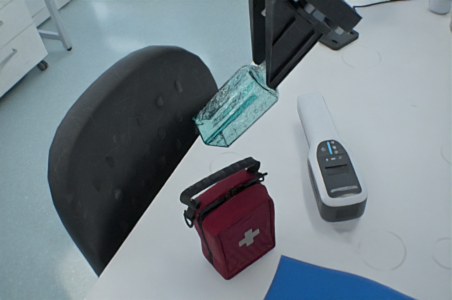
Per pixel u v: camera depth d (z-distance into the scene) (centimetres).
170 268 59.3
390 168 66.1
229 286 56.5
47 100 238.3
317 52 87.9
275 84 42.3
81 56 264.0
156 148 74.0
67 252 169.5
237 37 255.6
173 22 276.4
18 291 159.6
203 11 281.2
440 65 81.0
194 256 60.2
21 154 211.3
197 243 61.5
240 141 73.8
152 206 66.9
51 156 57.3
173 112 75.2
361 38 89.6
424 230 58.1
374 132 71.4
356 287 54.0
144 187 72.9
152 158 73.7
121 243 67.6
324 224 61.0
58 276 162.5
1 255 171.8
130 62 67.5
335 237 59.4
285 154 70.6
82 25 290.7
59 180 56.0
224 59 242.3
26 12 231.7
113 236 65.1
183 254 60.6
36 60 248.0
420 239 57.3
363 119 73.7
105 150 63.4
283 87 81.8
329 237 59.5
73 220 56.7
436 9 92.2
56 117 227.1
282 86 82.0
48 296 157.0
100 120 62.5
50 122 225.0
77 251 169.3
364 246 57.8
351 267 56.1
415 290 52.6
